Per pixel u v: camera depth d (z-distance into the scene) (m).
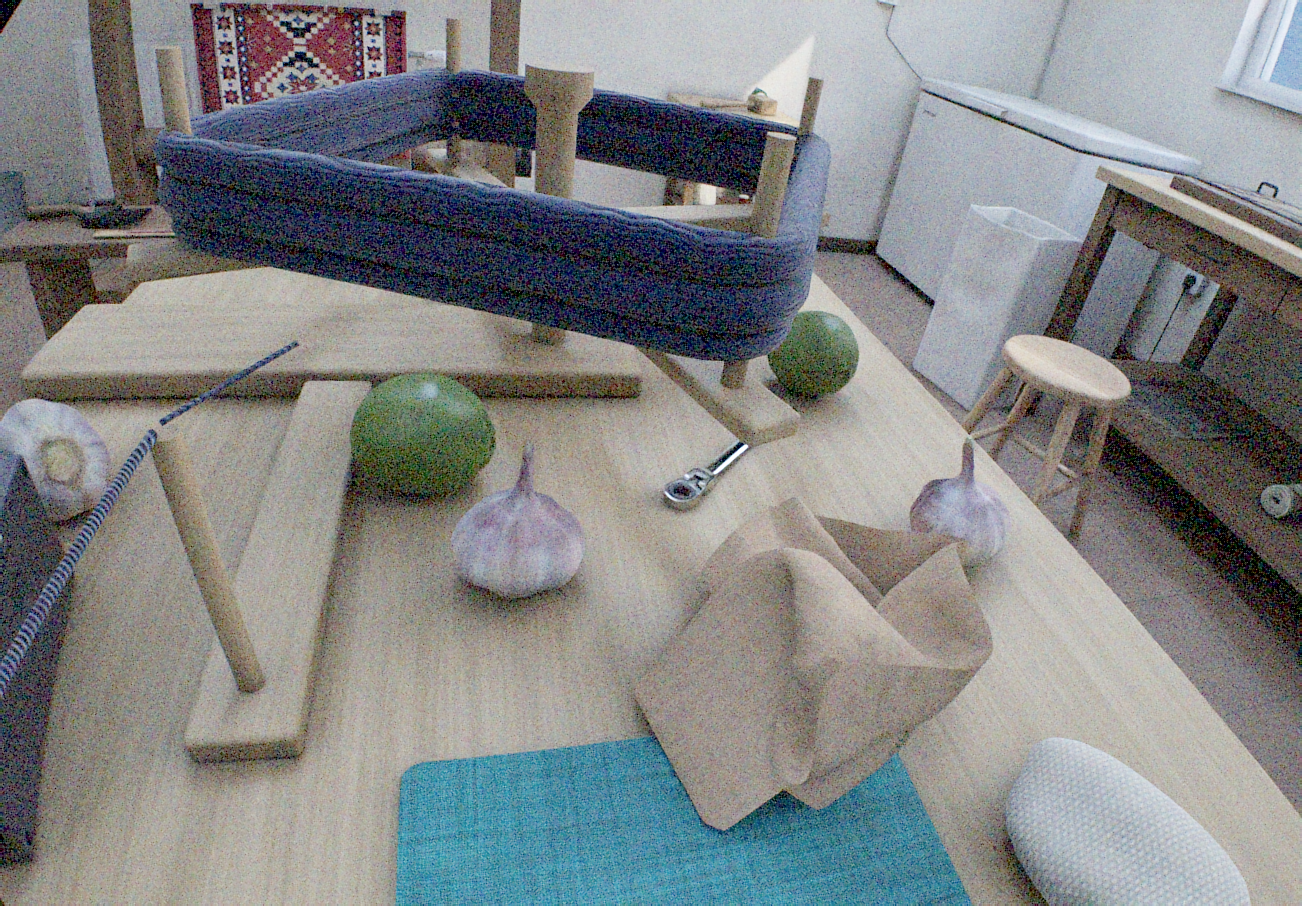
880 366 0.586
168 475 0.186
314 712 0.257
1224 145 2.317
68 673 0.246
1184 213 1.660
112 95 1.842
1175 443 1.888
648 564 0.352
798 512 0.330
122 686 0.248
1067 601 0.378
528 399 0.459
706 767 0.255
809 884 0.233
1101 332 2.644
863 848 0.246
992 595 0.373
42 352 0.383
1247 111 2.213
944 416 0.531
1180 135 2.489
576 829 0.236
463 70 0.538
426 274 0.303
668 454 0.433
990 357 2.167
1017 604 0.370
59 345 0.392
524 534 0.298
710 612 0.282
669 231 0.274
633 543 0.363
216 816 0.218
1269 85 2.200
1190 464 1.801
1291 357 2.143
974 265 2.154
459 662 0.288
